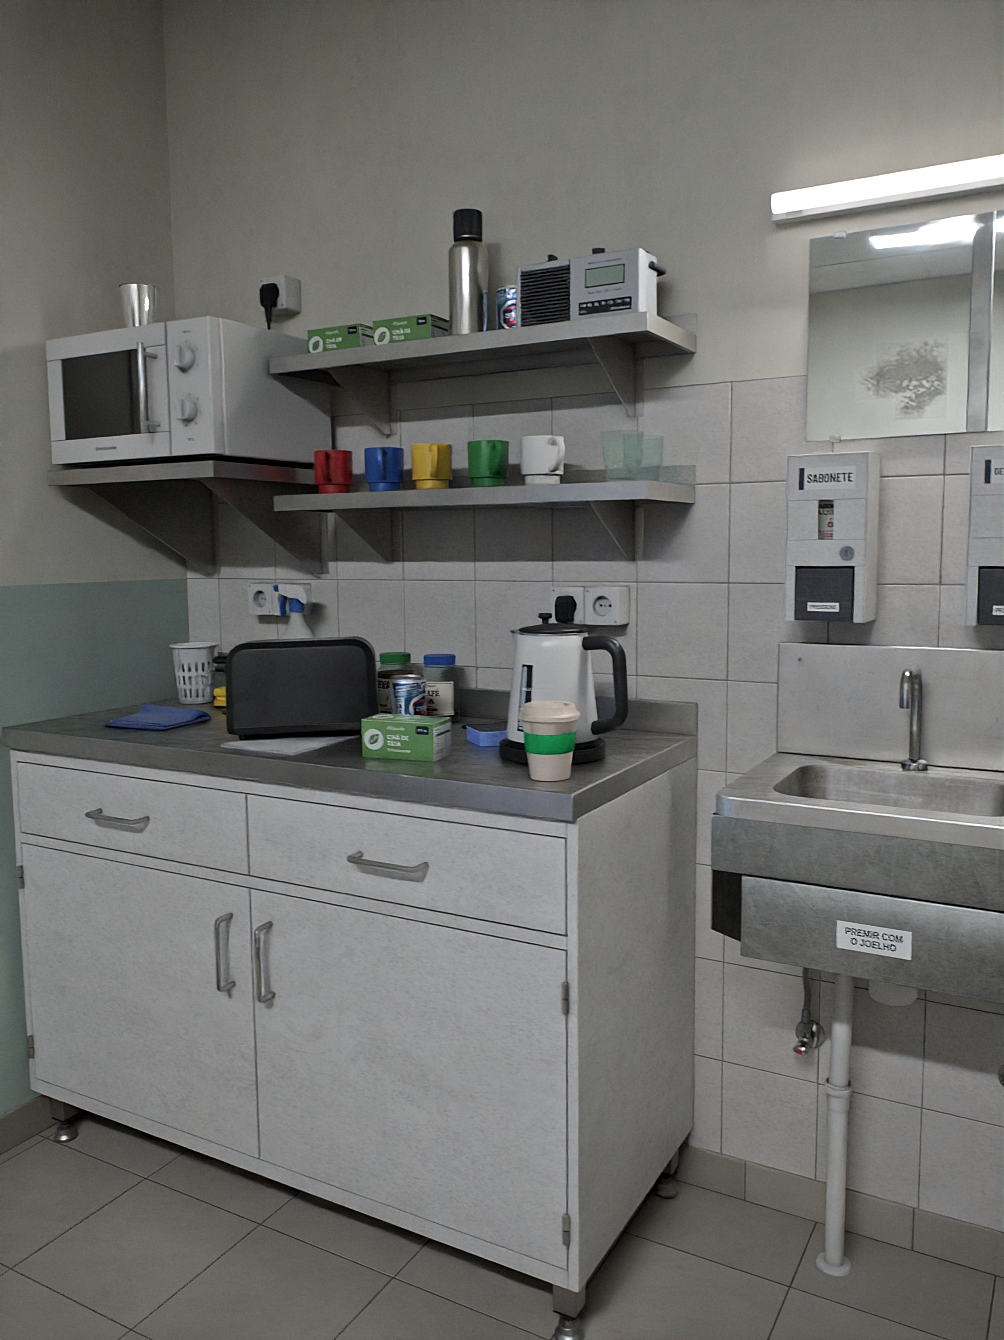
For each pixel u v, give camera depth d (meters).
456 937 1.649
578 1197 1.588
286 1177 1.882
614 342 1.877
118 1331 1.698
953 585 1.737
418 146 2.147
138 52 2.388
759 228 1.832
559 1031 1.574
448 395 2.171
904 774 1.727
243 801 1.843
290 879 1.807
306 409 2.205
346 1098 1.794
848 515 1.703
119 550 2.403
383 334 2.046
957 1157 1.824
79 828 2.064
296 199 2.310
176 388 2.010
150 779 1.963
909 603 1.773
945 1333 1.676
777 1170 1.982
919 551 1.757
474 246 1.944
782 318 1.828
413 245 2.176
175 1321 1.719
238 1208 2.012
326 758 1.781
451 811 1.630
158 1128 2.038
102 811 2.026
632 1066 1.759
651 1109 1.848
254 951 1.866
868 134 1.731
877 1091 1.881
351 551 2.332
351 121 2.220
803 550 1.743
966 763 1.742
